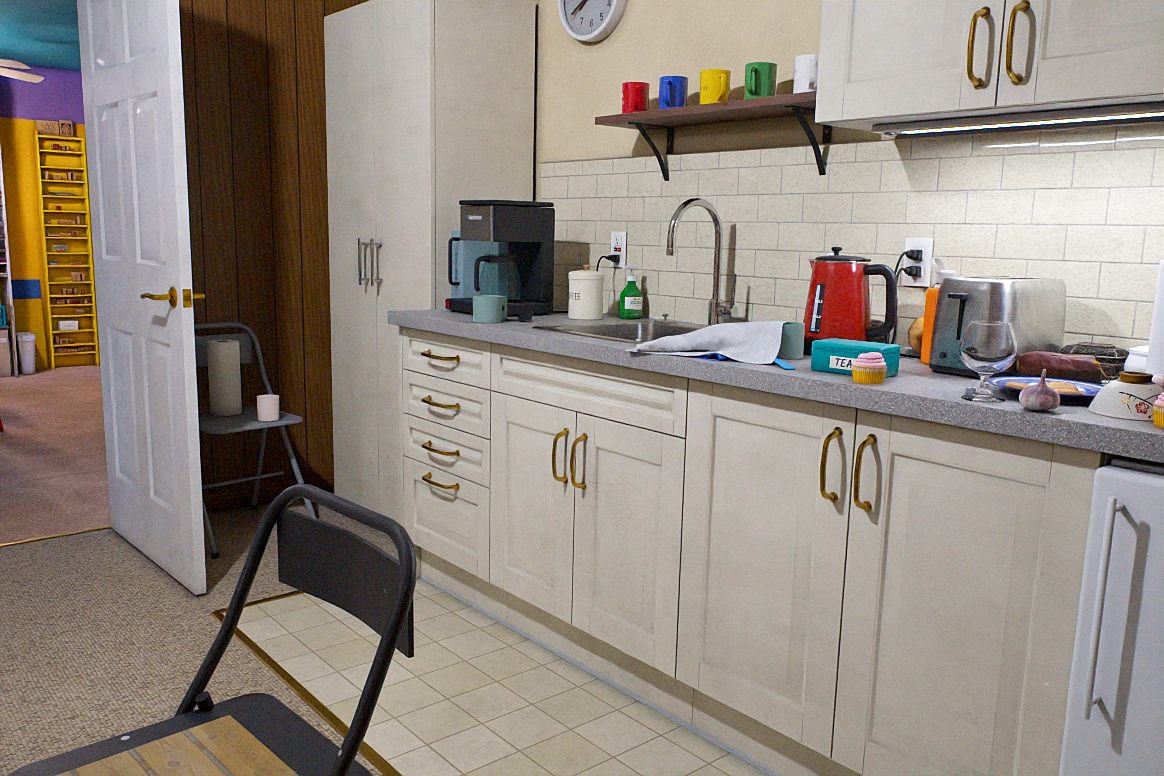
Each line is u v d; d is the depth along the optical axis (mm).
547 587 2522
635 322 2769
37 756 2068
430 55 2977
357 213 3444
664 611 2178
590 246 3120
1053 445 1466
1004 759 1580
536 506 2527
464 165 3114
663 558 2164
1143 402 1417
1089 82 1616
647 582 2220
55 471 4416
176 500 3019
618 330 2725
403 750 2124
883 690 1750
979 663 1594
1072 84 1637
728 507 1998
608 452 2290
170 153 2745
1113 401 1440
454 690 2406
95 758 1264
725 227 2668
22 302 7306
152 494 3194
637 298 2879
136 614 2828
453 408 2772
